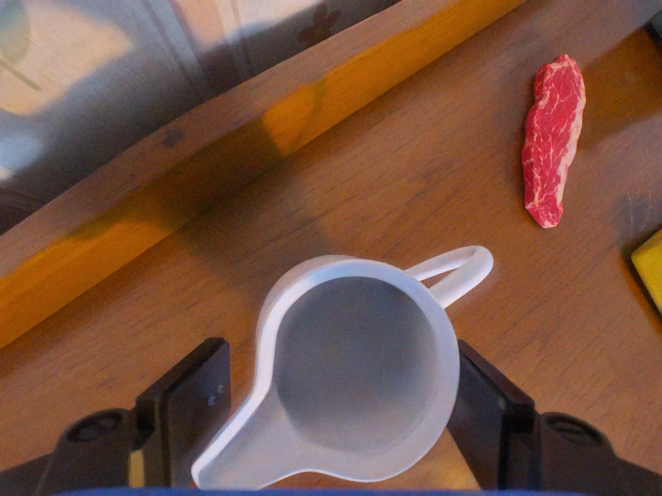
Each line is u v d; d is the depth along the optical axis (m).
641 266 0.206
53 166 0.124
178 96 0.136
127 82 0.113
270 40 0.143
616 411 0.201
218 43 0.125
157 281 0.168
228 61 0.137
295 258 0.180
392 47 0.147
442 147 0.201
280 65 0.126
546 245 0.205
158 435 0.063
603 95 0.225
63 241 0.110
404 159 0.196
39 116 0.102
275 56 0.155
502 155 0.207
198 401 0.078
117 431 0.055
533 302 0.199
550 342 0.198
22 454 0.150
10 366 0.153
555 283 0.203
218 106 0.118
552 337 0.199
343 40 0.134
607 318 0.206
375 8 0.174
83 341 0.159
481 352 0.191
